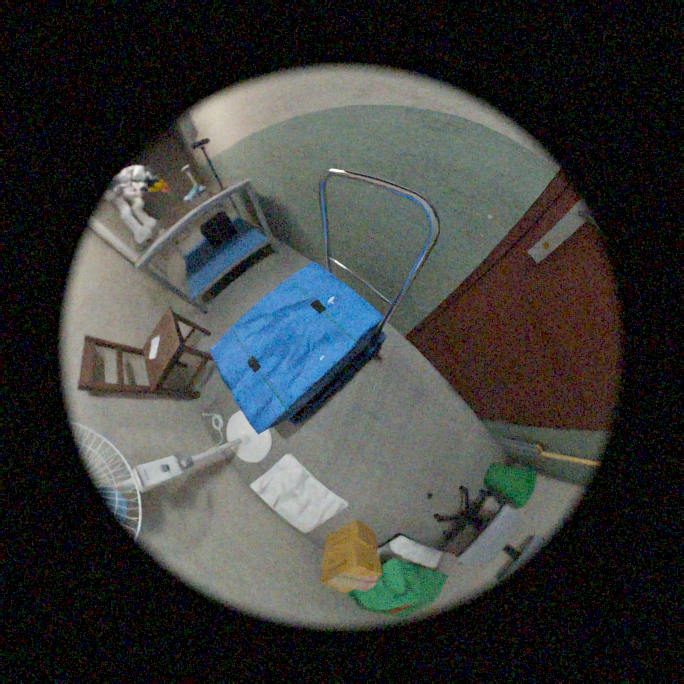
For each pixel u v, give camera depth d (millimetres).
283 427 835
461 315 508
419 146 164
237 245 1027
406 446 796
